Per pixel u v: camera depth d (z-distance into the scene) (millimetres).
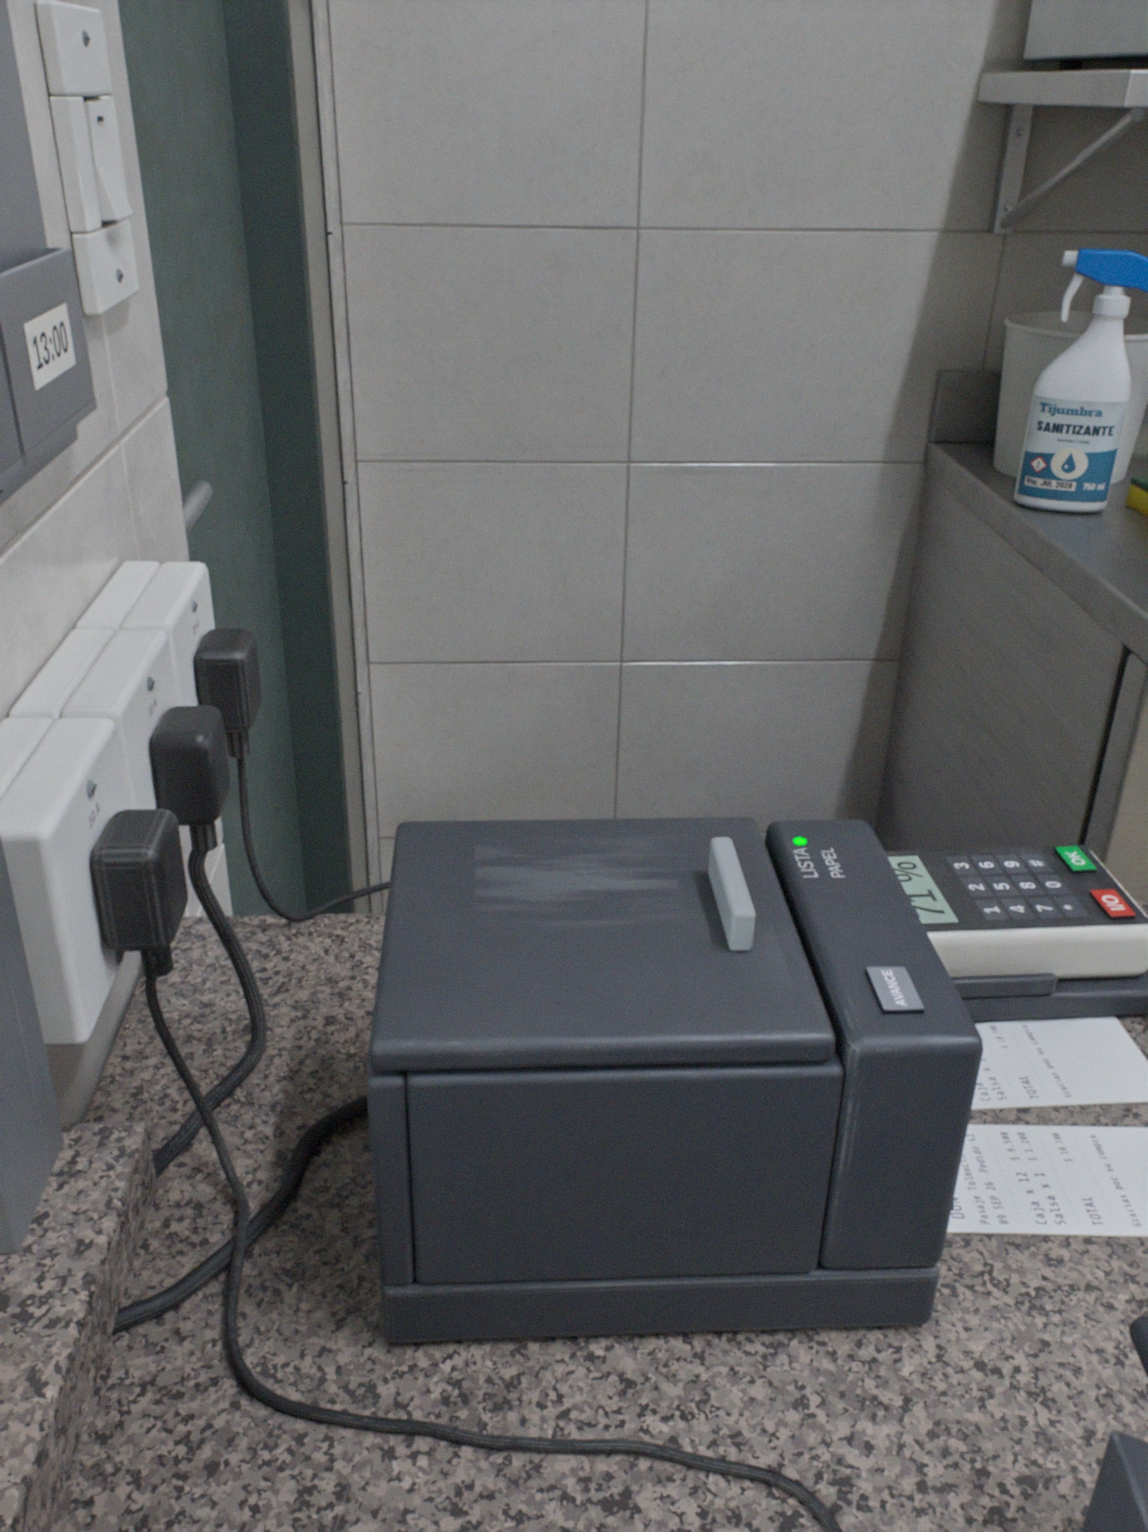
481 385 1660
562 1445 415
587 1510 400
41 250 502
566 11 1479
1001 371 1670
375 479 1708
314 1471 410
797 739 1918
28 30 509
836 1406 433
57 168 539
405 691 1848
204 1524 395
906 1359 449
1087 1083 574
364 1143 535
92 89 561
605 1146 411
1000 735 1492
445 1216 420
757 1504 403
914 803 1799
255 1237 486
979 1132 546
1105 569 1261
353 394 1657
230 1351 441
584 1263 434
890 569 1805
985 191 1589
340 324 1539
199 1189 512
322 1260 482
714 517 1757
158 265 1056
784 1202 426
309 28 1392
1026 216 1605
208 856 800
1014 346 1509
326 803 1760
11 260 473
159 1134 538
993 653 1511
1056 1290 476
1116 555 1300
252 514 1449
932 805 1725
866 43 1510
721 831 506
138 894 437
